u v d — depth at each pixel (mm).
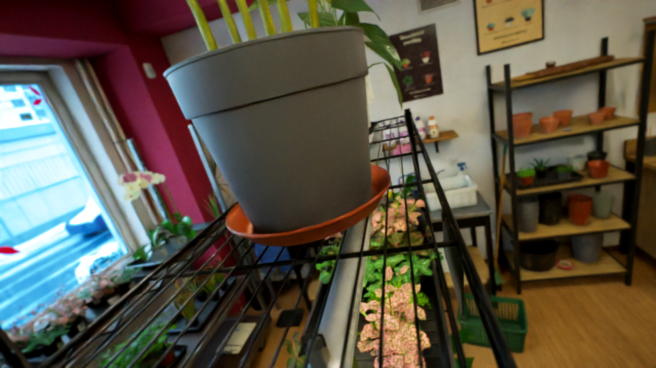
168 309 2218
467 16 2161
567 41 2126
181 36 2511
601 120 1953
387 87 2415
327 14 580
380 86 2420
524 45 2173
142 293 284
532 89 2267
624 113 2234
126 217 2527
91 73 2264
